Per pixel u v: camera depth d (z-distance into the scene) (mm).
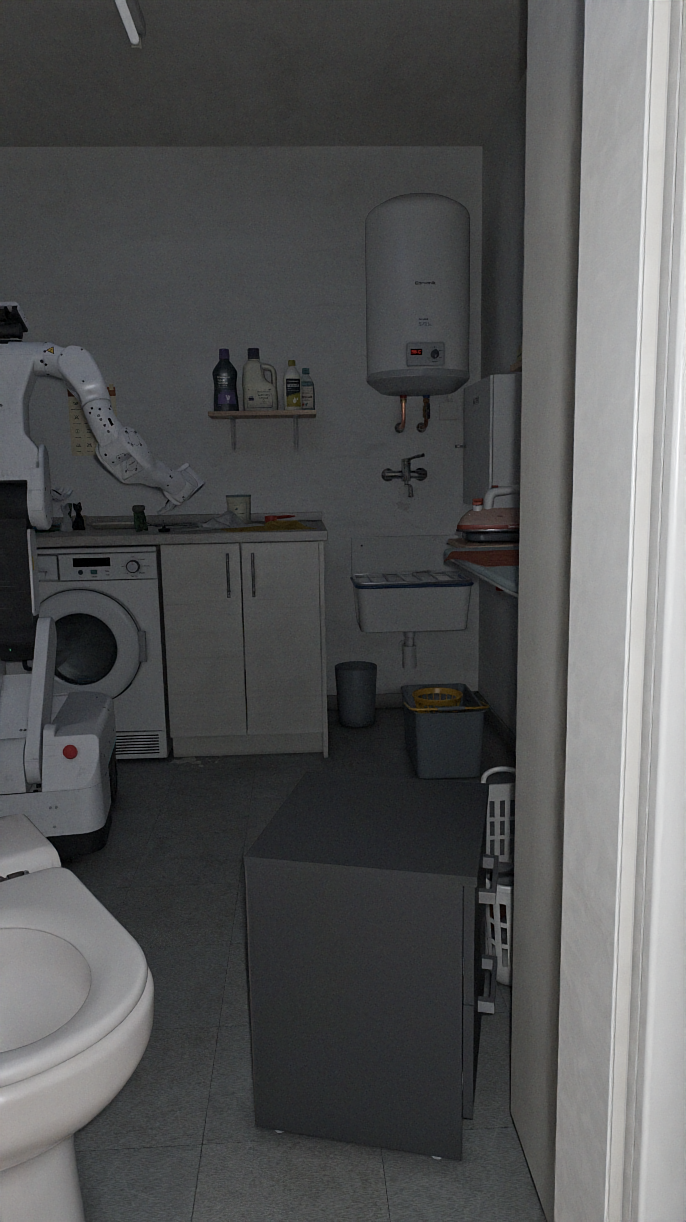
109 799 2536
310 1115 1390
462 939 1279
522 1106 1257
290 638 3178
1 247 3535
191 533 3080
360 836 1404
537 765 1127
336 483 3763
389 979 1317
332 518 3787
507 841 2298
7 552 2519
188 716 3206
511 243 3139
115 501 3726
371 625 3531
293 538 3091
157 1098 1492
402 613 3525
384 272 3259
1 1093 893
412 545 3811
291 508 3770
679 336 456
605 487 536
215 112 3185
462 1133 1400
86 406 2521
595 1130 588
